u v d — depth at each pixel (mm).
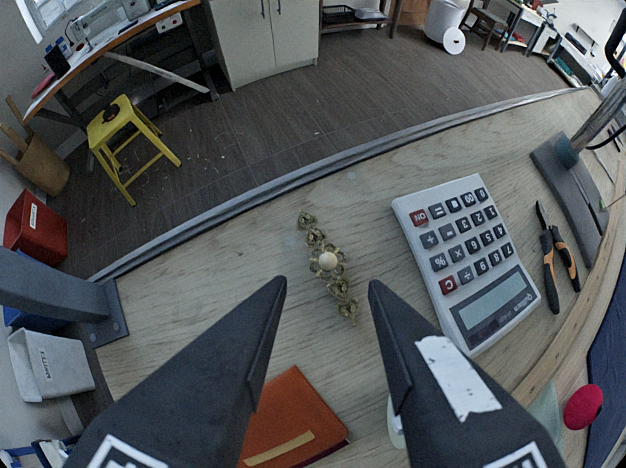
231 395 56
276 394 149
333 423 142
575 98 335
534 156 223
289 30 1198
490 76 1676
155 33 999
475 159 225
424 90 1496
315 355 165
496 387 51
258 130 1339
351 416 148
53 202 1220
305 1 1032
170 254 191
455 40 1611
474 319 154
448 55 1737
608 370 108
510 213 203
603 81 471
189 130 1361
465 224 185
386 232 197
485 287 167
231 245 194
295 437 135
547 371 136
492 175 219
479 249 178
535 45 1826
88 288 150
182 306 176
